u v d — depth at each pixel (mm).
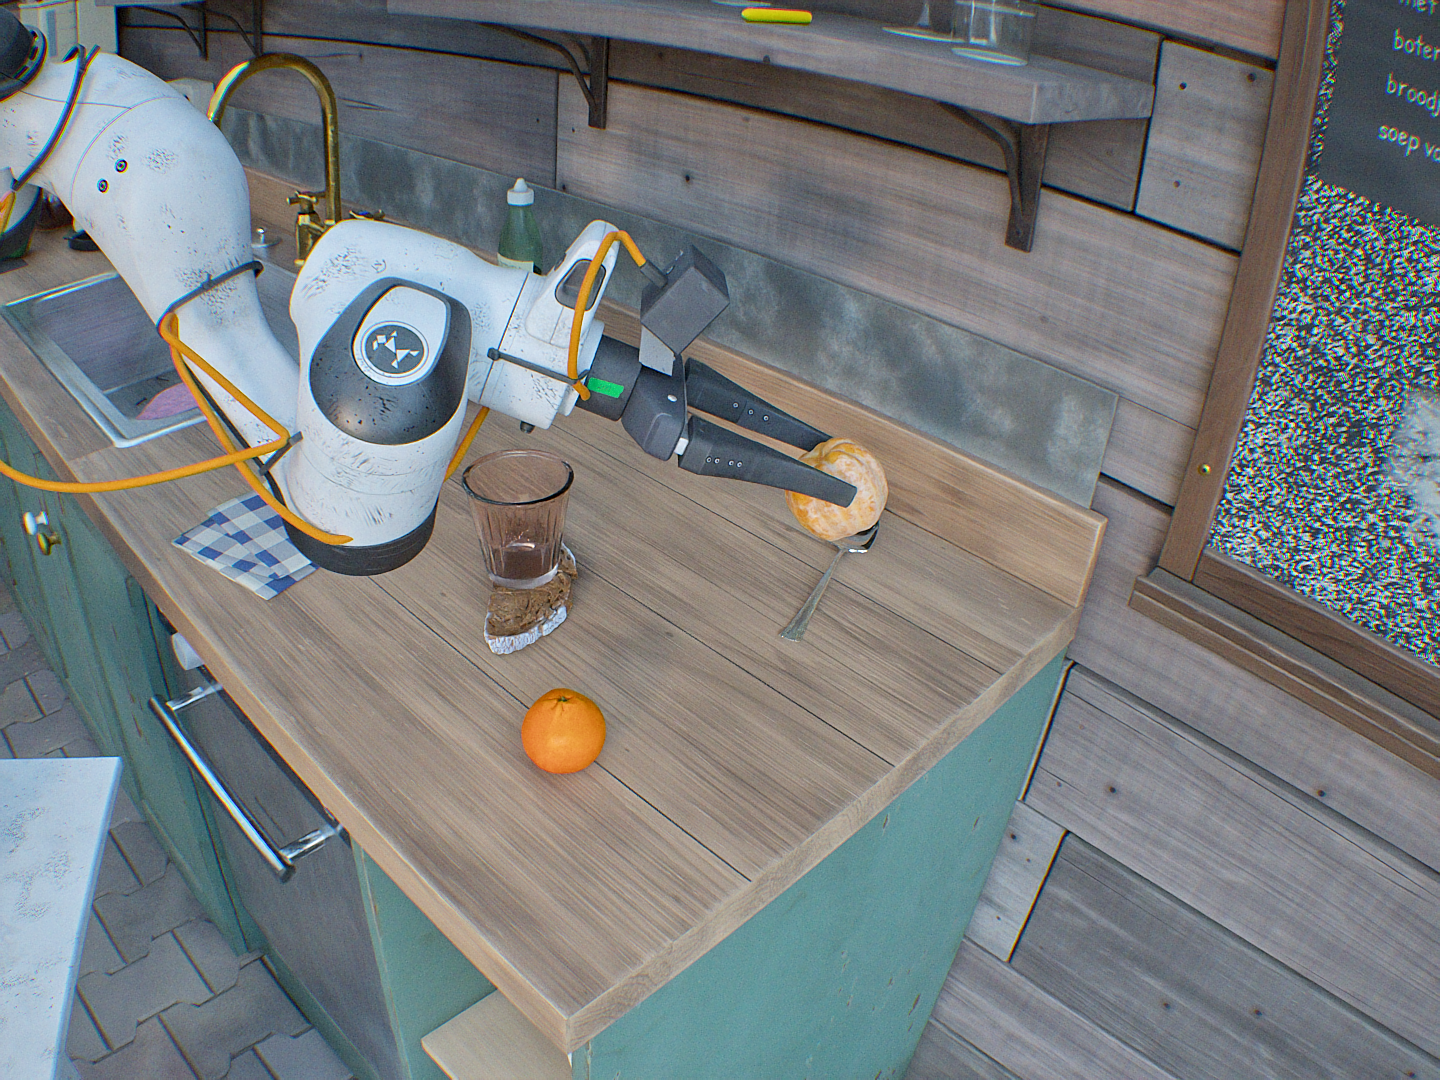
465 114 1360
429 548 972
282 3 1610
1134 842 995
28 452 1382
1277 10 625
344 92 1558
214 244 636
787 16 749
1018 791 1079
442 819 702
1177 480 841
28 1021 588
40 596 1766
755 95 1018
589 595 924
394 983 898
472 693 811
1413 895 766
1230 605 813
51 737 1977
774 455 658
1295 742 828
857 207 984
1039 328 891
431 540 983
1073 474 909
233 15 1755
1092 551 906
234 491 1042
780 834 707
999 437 954
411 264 619
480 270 639
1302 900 861
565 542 991
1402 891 774
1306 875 851
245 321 680
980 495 976
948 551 1011
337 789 719
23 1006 597
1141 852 992
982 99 621
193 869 1520
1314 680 722
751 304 1117
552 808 717
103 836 739
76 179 597
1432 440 643
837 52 684
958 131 874
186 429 1152
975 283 922
